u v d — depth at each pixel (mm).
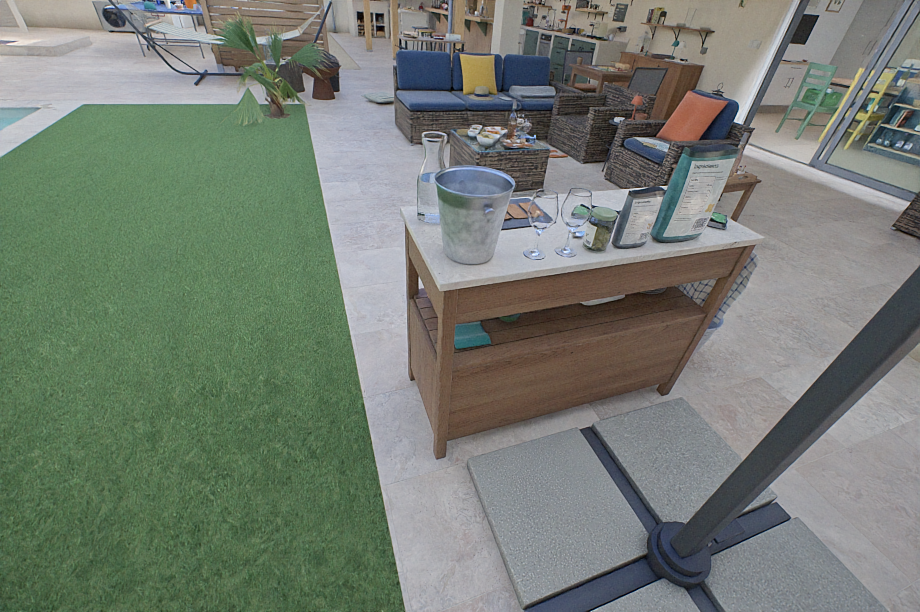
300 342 1934
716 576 1190
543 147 3517
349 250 2611
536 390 1440
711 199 1168
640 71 4519
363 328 2026
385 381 1763
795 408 791
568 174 4070
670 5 6134
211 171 3481
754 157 5062
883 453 1646
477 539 1277
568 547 1225
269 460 1448
